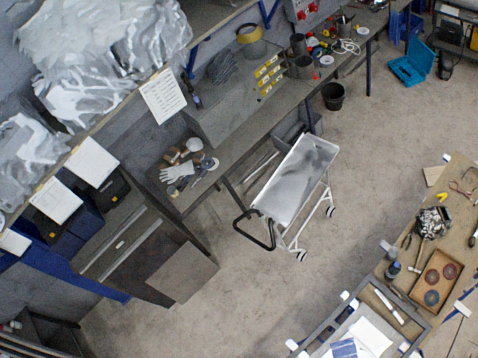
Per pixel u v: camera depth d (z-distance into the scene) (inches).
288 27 117.90
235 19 99.79
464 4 116.39
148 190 118.97
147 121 101.22
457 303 69.38
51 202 63.87
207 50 100.45
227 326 115.72
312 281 115.66
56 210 65.91
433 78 143.14
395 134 134.71
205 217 141.46
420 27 157.03
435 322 68.72
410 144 130.22
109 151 97.32
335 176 133.66
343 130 143.33
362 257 114.39
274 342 108.16
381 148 133.54
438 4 125.78
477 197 80.28
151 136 105.86
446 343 88.18
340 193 129.40
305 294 114.01
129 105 93.08
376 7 125.19
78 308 126.85
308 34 123.61
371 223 119.57
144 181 115.07
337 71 154.98
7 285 92.12
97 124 62.56
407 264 78.99
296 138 148.04
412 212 116.28
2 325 93.55
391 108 141.74
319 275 116.01
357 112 145.93
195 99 96.30
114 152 98.92
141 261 101.97
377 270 80.96
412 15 159.49
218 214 140.42
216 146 108.60
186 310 123.03
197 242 123.97
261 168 144.87
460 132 125.04
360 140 138.40
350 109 147.83
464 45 137.68
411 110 138.09
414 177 122.73
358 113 145.51
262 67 105.14
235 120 107.50
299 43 110.13
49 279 106.23
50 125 69.05
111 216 89.44
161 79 66.97
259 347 108.62
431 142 127.49
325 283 113.87
